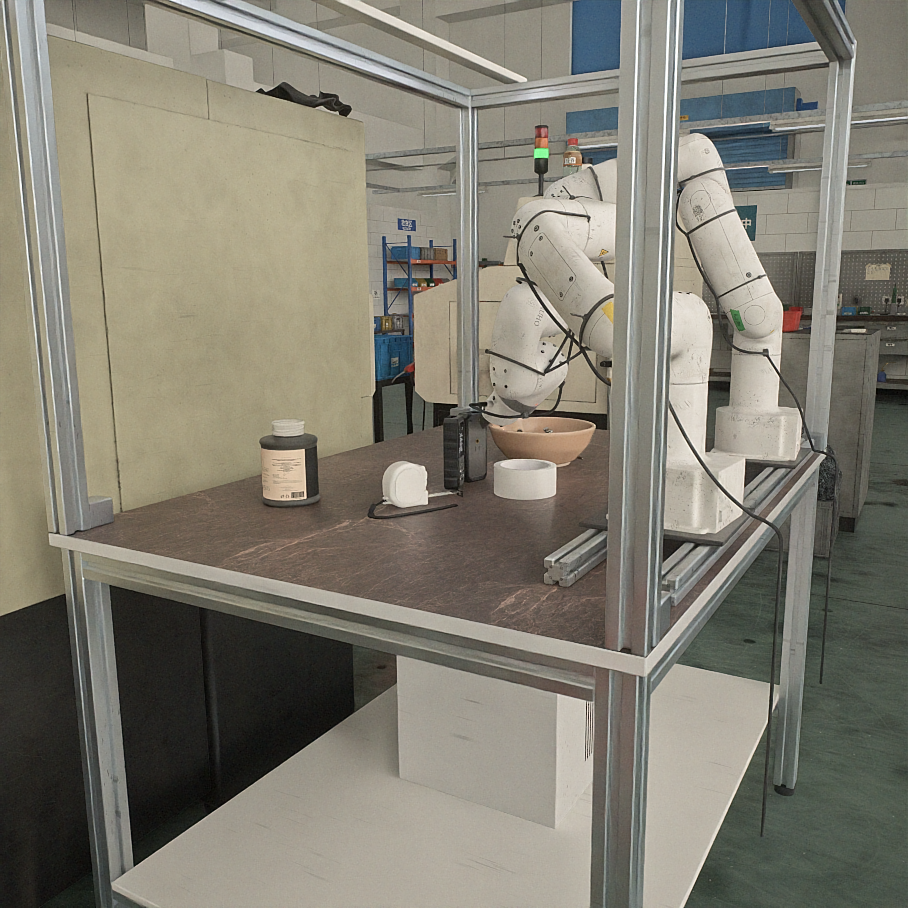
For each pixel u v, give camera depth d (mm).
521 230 1108
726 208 1360
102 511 1224
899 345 7982
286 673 1903
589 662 805
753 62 1690
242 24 1369
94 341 1345
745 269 1359
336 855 1334
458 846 1353
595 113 14423
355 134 1871
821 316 1705
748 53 1684
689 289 3868
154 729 1612
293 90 1787
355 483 1476
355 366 1937
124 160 1359
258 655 1817
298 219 1728
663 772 1554
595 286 1007
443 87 1904
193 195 1487
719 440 1518
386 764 1587
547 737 1370
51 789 1429
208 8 1307
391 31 1537
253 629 1797
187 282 1492
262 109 1619
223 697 1736
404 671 1494
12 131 1091
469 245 2057
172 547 1119
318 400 1832
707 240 1372
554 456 1562
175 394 1490
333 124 1803
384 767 1577
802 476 1511
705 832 1383
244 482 1491
